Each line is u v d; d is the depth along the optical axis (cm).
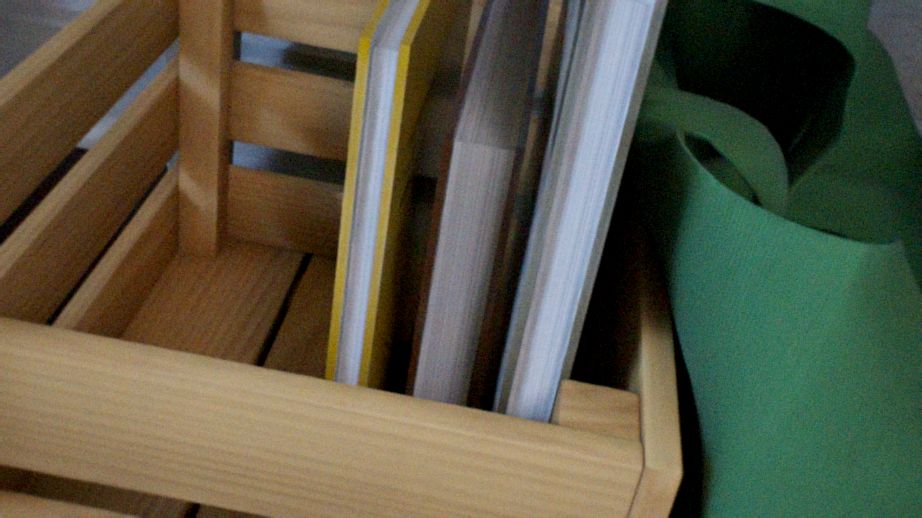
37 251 39.2
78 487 42.6
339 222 56.9
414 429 25.1
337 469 26.0
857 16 38.3
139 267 51.0
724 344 25.5
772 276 24.2
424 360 32.3
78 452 26.9
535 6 37.5
